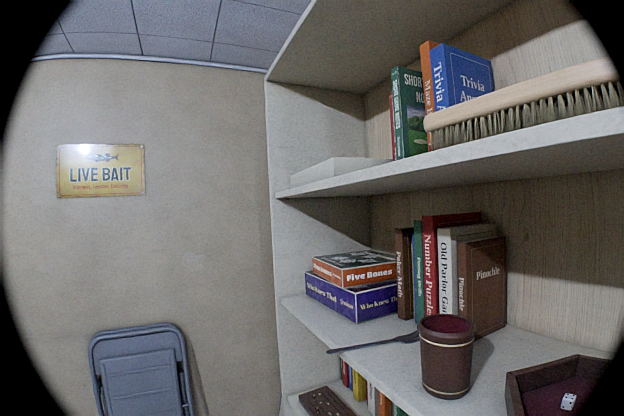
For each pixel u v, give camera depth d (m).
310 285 0.828
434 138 0.335
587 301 0.421
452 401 0.346
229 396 1.476
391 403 0.698
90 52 1.189
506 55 0.529
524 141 0.215
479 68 0.530
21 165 1.078
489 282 0.522
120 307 1.265
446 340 0.345
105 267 1.243
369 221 0.998
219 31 1.193
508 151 0.228
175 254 1.383
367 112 0.979
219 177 1.481
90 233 1.218
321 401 0.790
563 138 0.187
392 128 0.572
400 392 0.378
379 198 0.943
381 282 0.694
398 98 0.529
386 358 0.475
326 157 0.928
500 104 0.257
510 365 0.410
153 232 1.340
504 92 0.252
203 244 1.441
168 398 1.222
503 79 0.542
